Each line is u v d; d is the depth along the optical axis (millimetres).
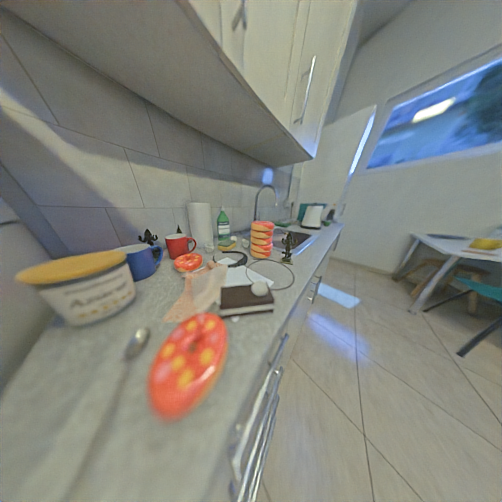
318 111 758
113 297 242
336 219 1367
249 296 244
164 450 131
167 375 149
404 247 1815
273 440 647
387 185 1776
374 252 2010
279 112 489
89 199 402
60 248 397
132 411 150
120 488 122
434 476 649
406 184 1688
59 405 162
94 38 317
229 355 188
